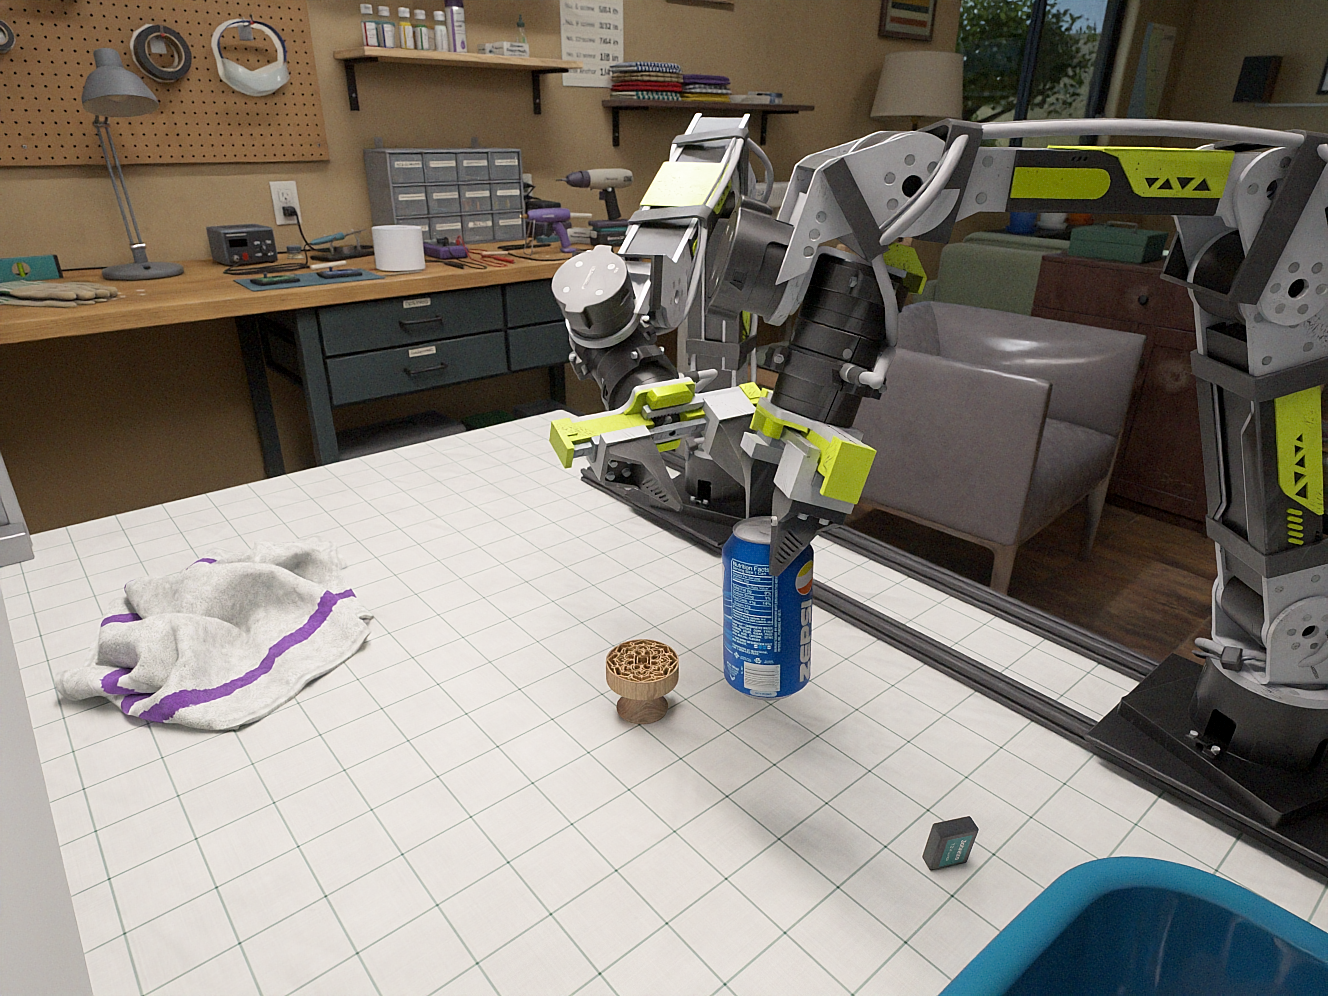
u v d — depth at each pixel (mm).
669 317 723
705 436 669
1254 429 531
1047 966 381
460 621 882
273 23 2141
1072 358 2350
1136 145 5729
